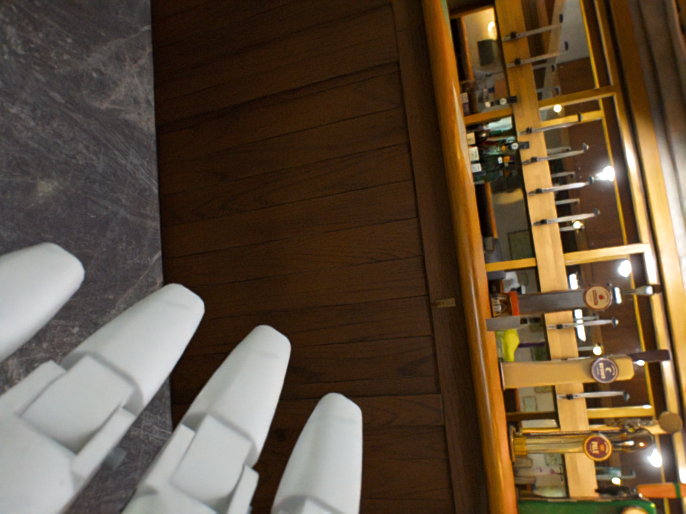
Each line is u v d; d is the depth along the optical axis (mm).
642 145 2577
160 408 651
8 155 491
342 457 86
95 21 632
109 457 64
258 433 79
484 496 1193
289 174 1459
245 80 1520
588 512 1412
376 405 1305
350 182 1392
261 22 1534
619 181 2851
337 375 1362
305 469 80
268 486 1407
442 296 1265
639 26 2675
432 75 1245
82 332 549
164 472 62
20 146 506
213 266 1524
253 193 1496
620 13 2658
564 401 2647
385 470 1298
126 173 651
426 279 1300
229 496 67
